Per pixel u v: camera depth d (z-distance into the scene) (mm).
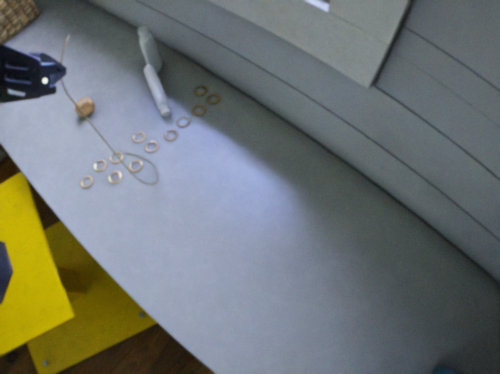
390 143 516
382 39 344
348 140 597
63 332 1013
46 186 653
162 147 681
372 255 594
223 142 682
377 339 537
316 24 396
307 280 580
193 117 706
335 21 371
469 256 582
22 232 691
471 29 269
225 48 628
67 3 885
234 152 674
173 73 753
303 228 615
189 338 545
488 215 456
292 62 527
